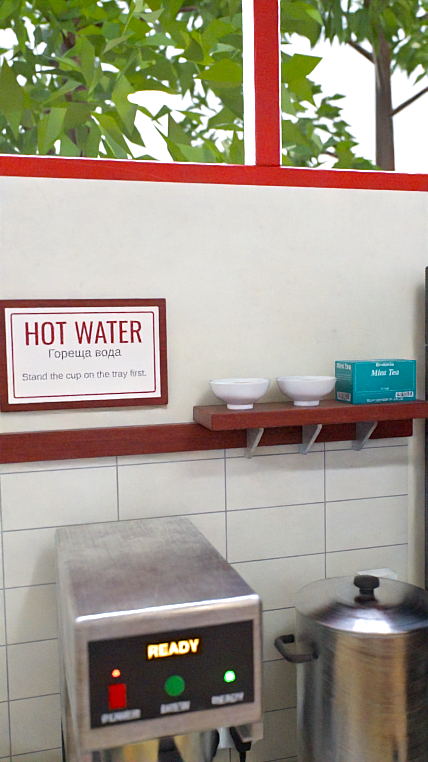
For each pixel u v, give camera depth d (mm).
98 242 1235
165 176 1334
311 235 1340
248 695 863
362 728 1047
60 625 1091
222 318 1304
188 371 1293
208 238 1287
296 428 1325
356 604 1098
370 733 1045
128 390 1250
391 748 1045
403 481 1417
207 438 1279
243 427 1180
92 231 1231
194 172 1348
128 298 1242
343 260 1361
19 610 1230
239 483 1324
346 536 1390
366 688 1041
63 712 1101
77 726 816
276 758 1381
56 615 1248
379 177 1452
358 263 1370
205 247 1286
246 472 1326
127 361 1246
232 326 1310
